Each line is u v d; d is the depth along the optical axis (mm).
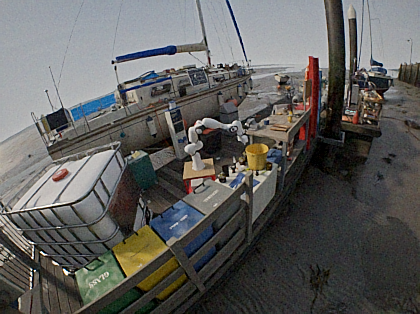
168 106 3542
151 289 852
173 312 1100
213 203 1330
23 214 920
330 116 3157
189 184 2547
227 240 1487
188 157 3638
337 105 2917
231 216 1368
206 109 4407
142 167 2726
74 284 1311
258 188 1677
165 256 845
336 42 2274
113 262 933
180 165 3399
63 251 1156
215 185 1529
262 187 1753
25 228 966
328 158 3613
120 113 3221
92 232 1028
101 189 1165
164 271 944
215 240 1192
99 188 1149
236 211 1409
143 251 1007
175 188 2758
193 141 2061
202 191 1488
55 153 2469
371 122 3552
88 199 1004
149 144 3809
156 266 813
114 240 1170
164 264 927
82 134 2664
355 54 4748
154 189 2826
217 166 3122
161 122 3607
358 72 3396
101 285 772
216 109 4742
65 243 1054
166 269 953
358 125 3533
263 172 1849
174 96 4067
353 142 3965
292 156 2481
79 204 960
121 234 1252
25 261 1282
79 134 2752
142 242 1078
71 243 1057
